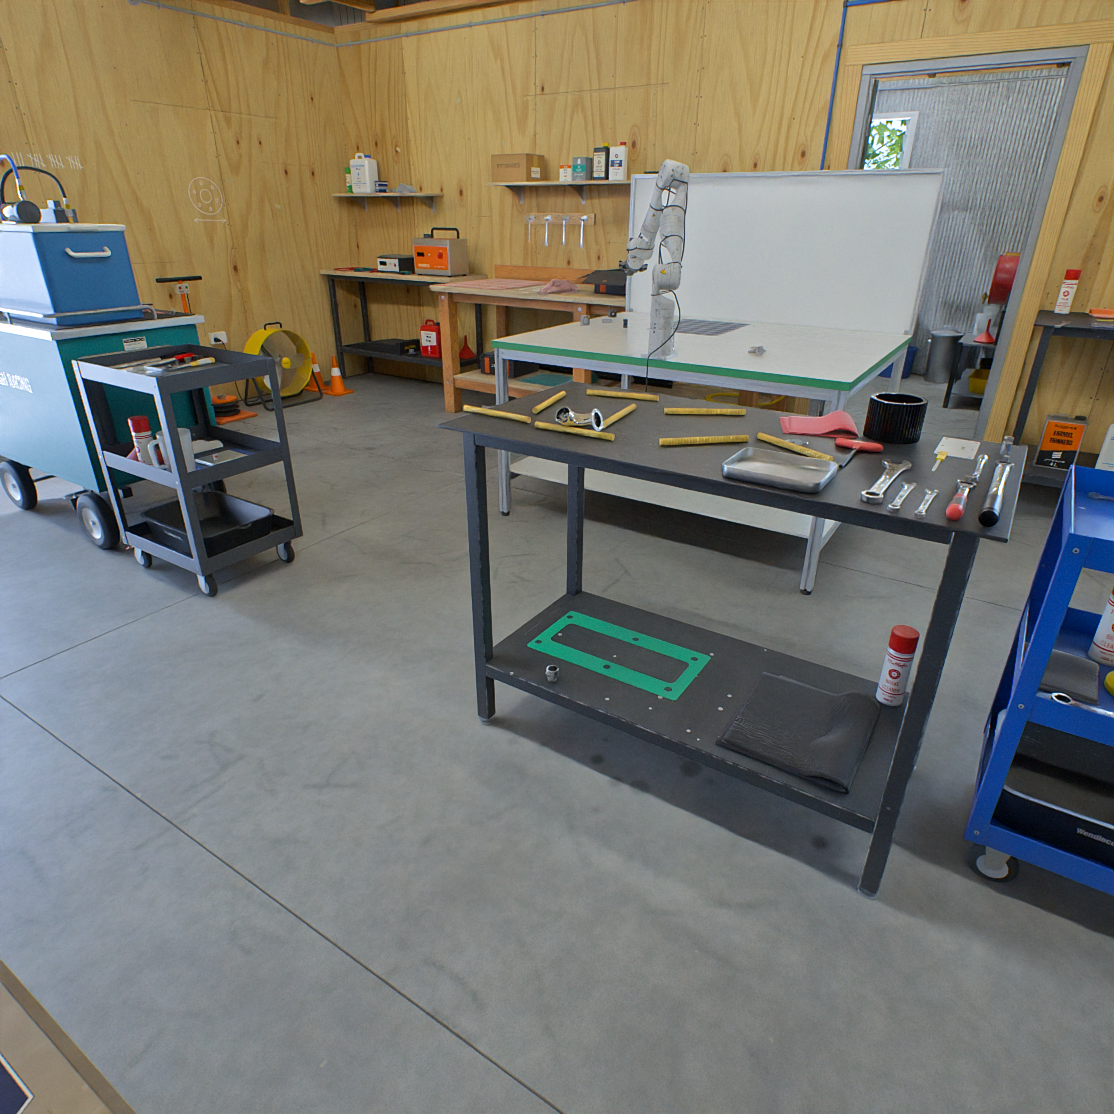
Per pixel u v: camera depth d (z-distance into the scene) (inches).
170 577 115.45
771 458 57.80
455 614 105.52
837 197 133.99
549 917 60.25
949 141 237.55
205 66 190.36
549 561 121.82
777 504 53.66
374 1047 50.77
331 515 139.50
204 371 97.96
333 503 145.24
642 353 112.33
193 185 195.13
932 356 252.68
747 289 148.76
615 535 131.88
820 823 69.79
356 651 96.45
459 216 218.24
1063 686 59.11
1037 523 138.61
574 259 202.48
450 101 205.90
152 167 185.53
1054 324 128.17
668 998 54.10
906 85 238.44
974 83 228.25
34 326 108.97
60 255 106.44
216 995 54.04
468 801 72.04
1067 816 59.08
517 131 197.98
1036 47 134.35
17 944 57.66
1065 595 50.95
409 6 194.27
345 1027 52.00
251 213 210.73
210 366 110.96
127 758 77.30
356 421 202.10
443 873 64.17
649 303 161.34
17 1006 23.67
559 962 56.63
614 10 173.08
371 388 239.97
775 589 113.34
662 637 84.01
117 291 114.08
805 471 55.61
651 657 80.20
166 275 194.91
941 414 214.37
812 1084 48.82
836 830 69.01
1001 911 61.10
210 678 90.63
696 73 168.22
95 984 54.74
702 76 167.76
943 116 236.09
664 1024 52.36
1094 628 66.55
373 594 110.84
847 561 122.72
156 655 95.21
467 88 201.54
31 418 120.57
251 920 59.77
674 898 62.01
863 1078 49.19
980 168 235.83
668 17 167.20
